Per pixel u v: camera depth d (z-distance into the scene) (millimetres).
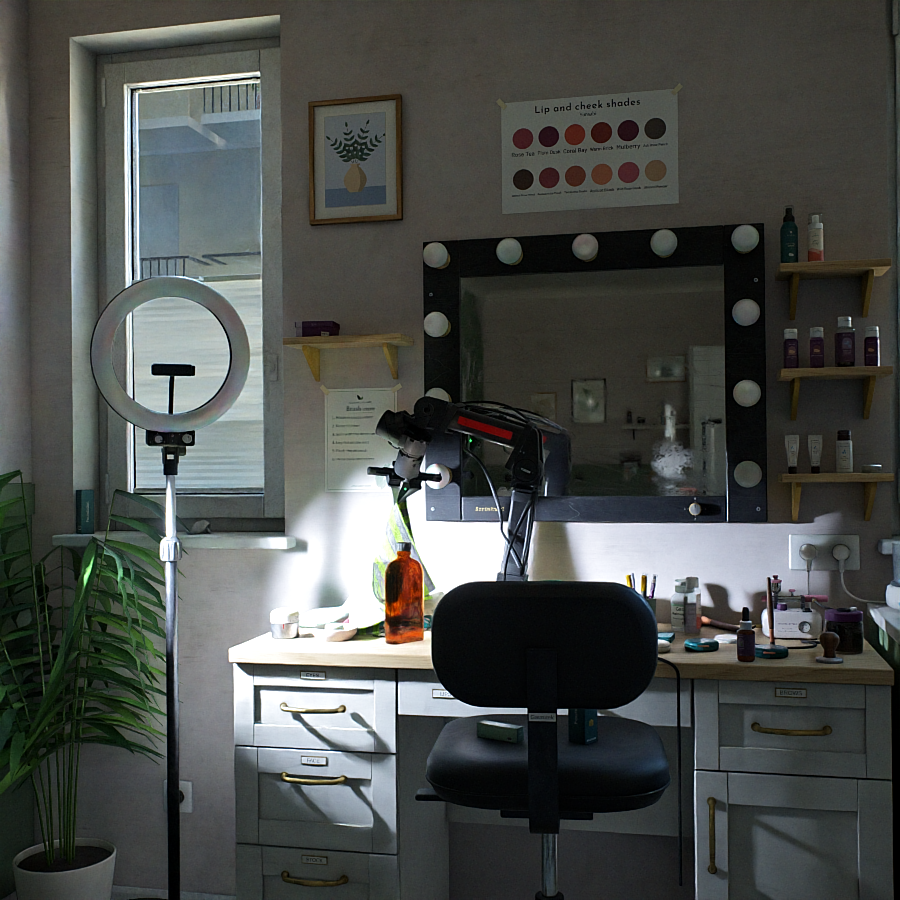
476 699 1641
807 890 2017
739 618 2506
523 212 2619
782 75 2487
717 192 2519
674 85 2542
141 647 2705
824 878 2010
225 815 2790
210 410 2426
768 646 2108
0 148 2802
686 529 2533
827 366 2464
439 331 2541
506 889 2626
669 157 2543
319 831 2224
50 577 2904
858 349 2449
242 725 2262
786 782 2020
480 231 2644
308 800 2237
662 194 2545
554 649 1605
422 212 2677
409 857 2273
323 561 2732
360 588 2446
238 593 2783
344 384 2721
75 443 2903
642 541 2555
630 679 1619
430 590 2452
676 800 2478
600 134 2578
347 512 2718
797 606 2477
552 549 2603
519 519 2291
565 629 1621
